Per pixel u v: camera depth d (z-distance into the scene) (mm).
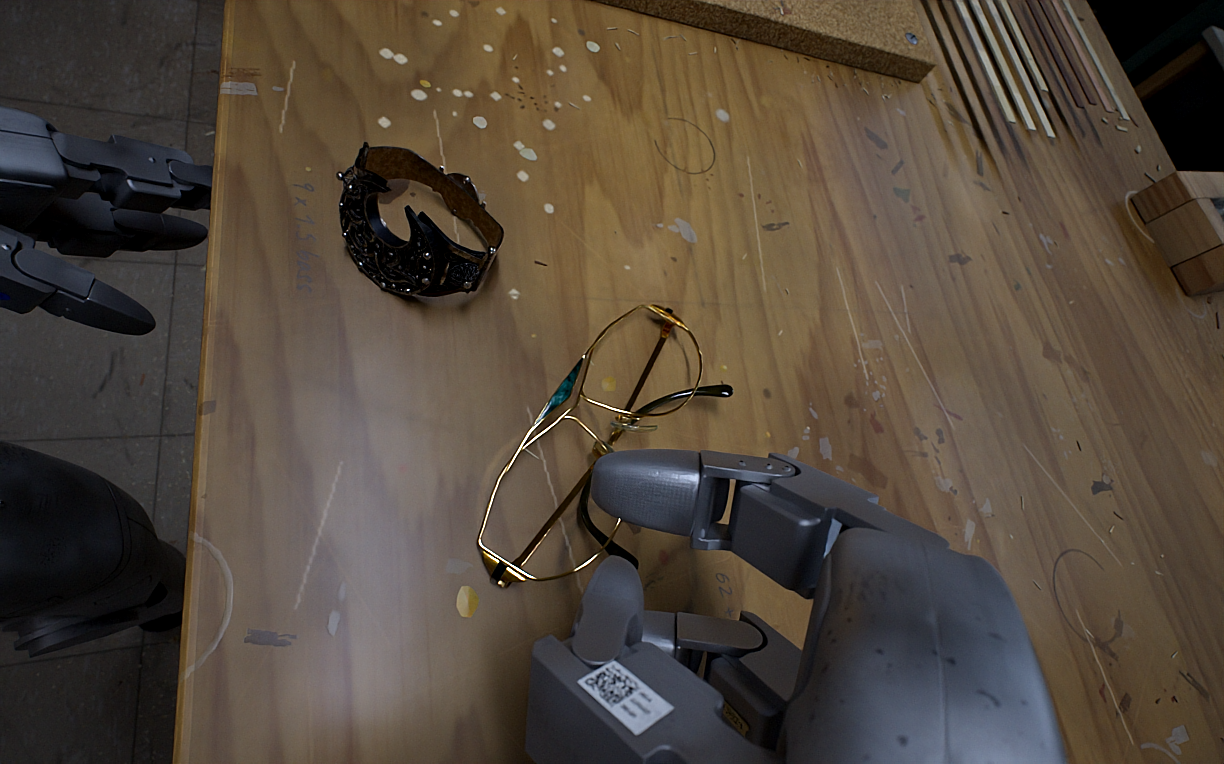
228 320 215
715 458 167
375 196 215
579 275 276
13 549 291
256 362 213
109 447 855
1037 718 83
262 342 216
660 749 101
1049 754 79
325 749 182
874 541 120
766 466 164
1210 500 397
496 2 317
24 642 467
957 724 82
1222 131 1800
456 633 206
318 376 219
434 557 212
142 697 776
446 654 203
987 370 359
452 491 222
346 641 194
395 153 240
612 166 307
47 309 272
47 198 254
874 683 89
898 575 108
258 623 187
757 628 186
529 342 255
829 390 308
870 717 85
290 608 192
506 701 205
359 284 237
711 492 163
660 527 167
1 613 315
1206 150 1787
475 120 285
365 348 229
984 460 332
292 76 258
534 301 263
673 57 354
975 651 91
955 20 503
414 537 212
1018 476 337
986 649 92
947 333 358
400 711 193
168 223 344
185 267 975
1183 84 1883
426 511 217
